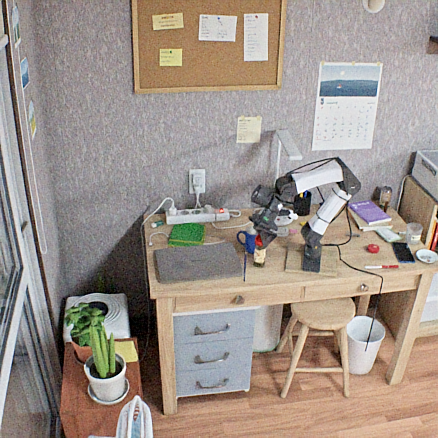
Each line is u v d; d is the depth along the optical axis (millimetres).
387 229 2378
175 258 2157
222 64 2203
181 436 2265
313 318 2306
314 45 2232
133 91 2208
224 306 2116
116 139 2303
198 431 2292
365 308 2924
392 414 2375
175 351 2269
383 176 2624
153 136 2325
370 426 2317
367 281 2176
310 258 2160
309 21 2174
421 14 2226
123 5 2021
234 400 2456
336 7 2159
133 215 2505
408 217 2627
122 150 2333
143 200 2474
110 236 2541
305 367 2650
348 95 2374
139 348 2743
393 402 2440
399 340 2422
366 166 2579
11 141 1656
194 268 2101
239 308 2187
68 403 1719
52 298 2149
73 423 1702
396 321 2812
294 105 2359
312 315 2324
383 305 2969
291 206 2589
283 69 2266
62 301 2413
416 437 2252
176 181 2453
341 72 2312
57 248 2391
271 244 2296
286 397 2476
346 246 2293
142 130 2302
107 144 2307
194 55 2165
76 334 1826
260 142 2424
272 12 2123
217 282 2056
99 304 2274
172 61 2160
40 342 1988
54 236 2329
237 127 2367
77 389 1776
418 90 2415
